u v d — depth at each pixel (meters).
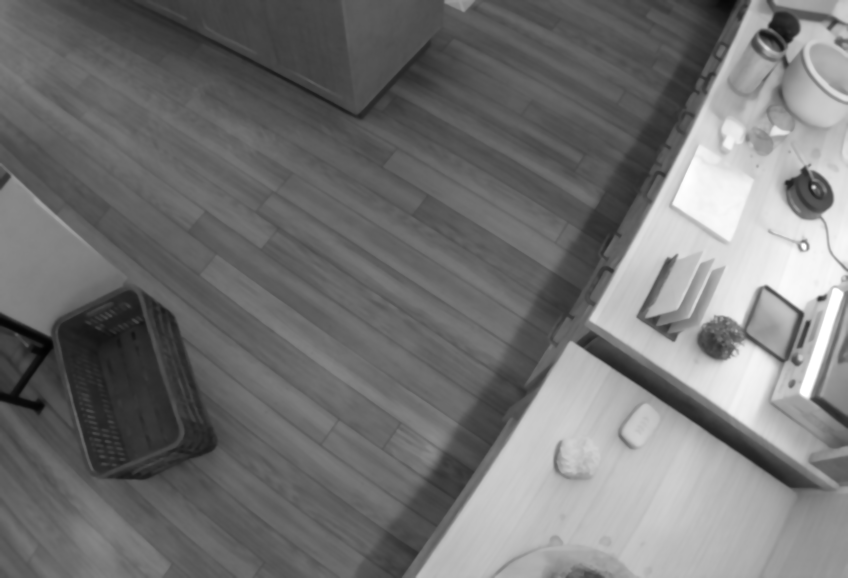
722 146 1.115
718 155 1.124
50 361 1.874
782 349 0.977
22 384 1.662
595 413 1.055
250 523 1.717
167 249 2.022
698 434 1.040
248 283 1.981
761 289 1.007
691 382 0.964
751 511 0.987
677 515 0.989
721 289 1.023
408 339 1.922
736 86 1.166
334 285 1.982
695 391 0.961
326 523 1.723
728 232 1.048
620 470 1.019
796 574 0.843
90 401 1.672
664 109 2.260
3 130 2.223
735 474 1.012
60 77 2.317
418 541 1.709
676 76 2.327
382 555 1.693
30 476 1.733
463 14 2.413
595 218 2.079
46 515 1.691
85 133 2.202
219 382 1.865
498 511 0.996
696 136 1.139
